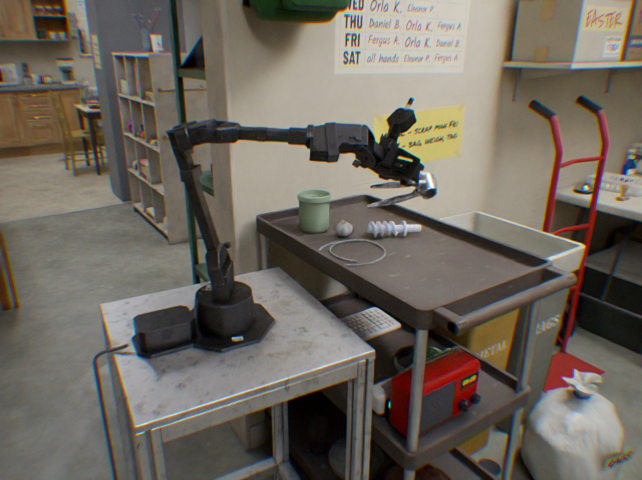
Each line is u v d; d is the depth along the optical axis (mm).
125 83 4035
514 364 1833
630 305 2417
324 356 1023
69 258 3559
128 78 3902
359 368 1039
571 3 1762
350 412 1105
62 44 7150
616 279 2425
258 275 1385
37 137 6799
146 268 3398
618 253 2370
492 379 1434
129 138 4352
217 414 908
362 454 1139
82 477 1750
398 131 1034
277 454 1614
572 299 2347
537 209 2475
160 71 3390
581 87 2377
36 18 6867
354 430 1101
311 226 1477
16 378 2273
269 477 1750
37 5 6830
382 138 1045
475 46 1913
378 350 1572
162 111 3474
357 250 1368
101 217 4413
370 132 1008
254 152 1529
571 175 2556
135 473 1391
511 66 1976
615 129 2662
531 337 1292
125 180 4804
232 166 1489
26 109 6636
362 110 1708
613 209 2231
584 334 2617
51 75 7178
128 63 3870
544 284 1114
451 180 2062
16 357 2426
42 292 3067
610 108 2573
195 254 2160
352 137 969
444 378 1196
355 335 1097
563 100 2328
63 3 6826
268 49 1457
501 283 1118
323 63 1571
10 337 2593
